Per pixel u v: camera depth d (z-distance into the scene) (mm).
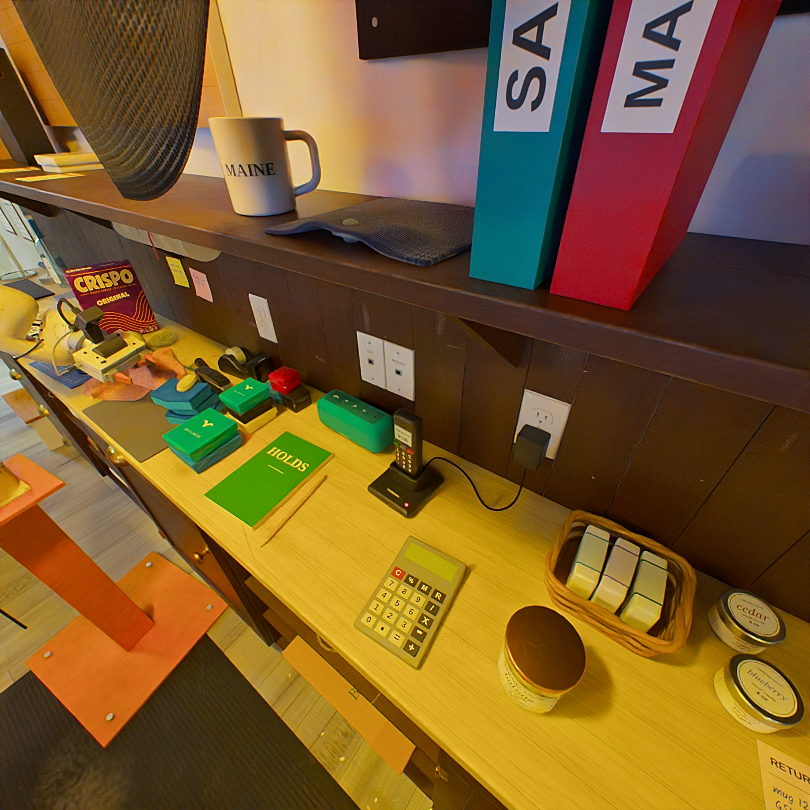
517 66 203
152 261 1135
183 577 1487
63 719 1154
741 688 415
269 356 963
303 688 1208
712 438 459
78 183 715
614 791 385
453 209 459
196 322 1172
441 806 766
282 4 506
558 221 254
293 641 1038
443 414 720
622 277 224
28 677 1243
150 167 246
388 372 752
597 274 232
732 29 158
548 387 556
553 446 605
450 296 273
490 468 719
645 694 448
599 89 190
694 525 531
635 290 224
